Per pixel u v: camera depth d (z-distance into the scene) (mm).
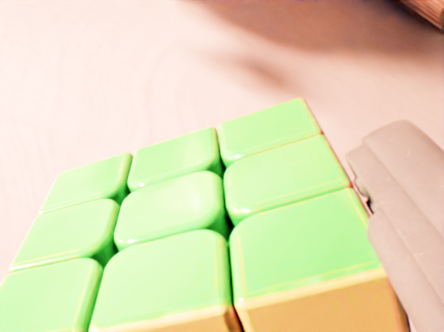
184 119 270
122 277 71
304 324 56
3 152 246
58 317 69
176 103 275
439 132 291
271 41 308
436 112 299
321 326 55
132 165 107
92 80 275
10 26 286
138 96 274
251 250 65
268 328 57
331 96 293
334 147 274
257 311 57
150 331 61
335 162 74
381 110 293
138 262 73
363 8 339
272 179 78
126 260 75
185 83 282
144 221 83
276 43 308
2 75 269
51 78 272
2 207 232
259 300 56
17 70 272
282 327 56
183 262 69
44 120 258
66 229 92
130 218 86
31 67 274
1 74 269
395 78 309
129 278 70
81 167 117
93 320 65
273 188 76
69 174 116
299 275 56
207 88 283
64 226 94
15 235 226
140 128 264
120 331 62
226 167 95
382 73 309
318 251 58
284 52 305
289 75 296
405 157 59
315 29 320
